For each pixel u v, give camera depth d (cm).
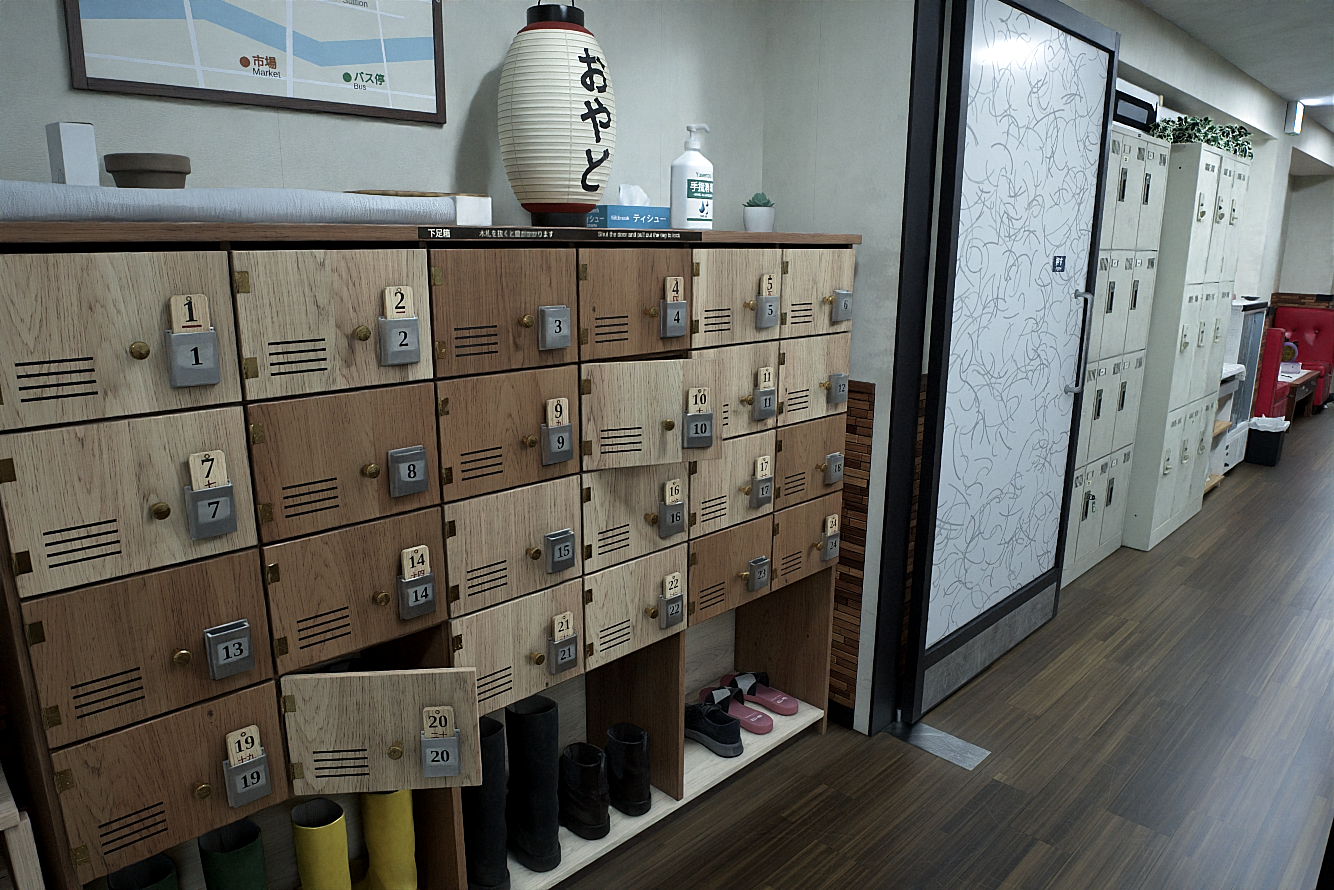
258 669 123.2
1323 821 204.1
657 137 208.9
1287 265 754.8
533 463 152.5
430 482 138.4
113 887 126.2
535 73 153.4
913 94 202.6
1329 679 273.4
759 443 197.3
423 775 132.3
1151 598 338.7
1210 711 255.0
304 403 121.6
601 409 159.7
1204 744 237.8
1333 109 527.4
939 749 236.2
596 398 158.8
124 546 108.0
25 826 105.6
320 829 139.9
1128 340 354.5
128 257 102.9
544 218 164.5
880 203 214.0
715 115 221.6
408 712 129.5
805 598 239.7
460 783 133.4
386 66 157.9
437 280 133.1
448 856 159.5
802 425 208.0
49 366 99.0
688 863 191.9
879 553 230.9
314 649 128.9
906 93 204.2
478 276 138.2
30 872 106.8
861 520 232.9
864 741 240.3
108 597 107.6
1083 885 184.7
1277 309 753.7
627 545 172.6
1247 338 504.9
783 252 192.0
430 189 169.4
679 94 211.5
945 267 217.6
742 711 236.3
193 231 107.1
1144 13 316.1
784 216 235.1
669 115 210.4
